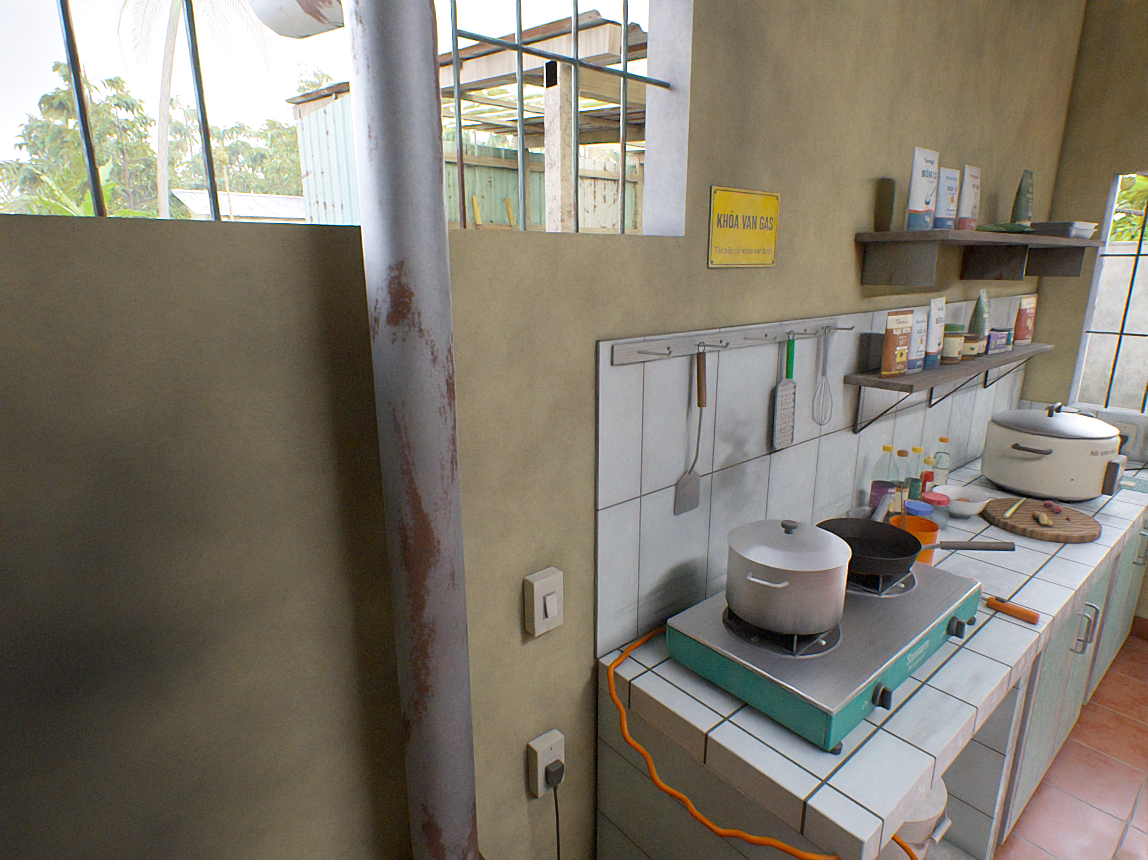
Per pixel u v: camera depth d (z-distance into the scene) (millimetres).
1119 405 7126
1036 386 3009
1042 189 2743
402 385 831
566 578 1310
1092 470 2213
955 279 2318
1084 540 1962
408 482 865
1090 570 1796
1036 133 2570
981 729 1691
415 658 934
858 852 972
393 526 893
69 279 711
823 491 1942
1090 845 1850
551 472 1229
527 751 1332
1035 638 1477
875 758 1121
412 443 851
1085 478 2221
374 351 840
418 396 838
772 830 1097
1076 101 2732
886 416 2132
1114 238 9197
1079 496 2238
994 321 2634
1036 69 2441
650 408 1362
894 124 1824
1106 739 2258
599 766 1466
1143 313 6847
